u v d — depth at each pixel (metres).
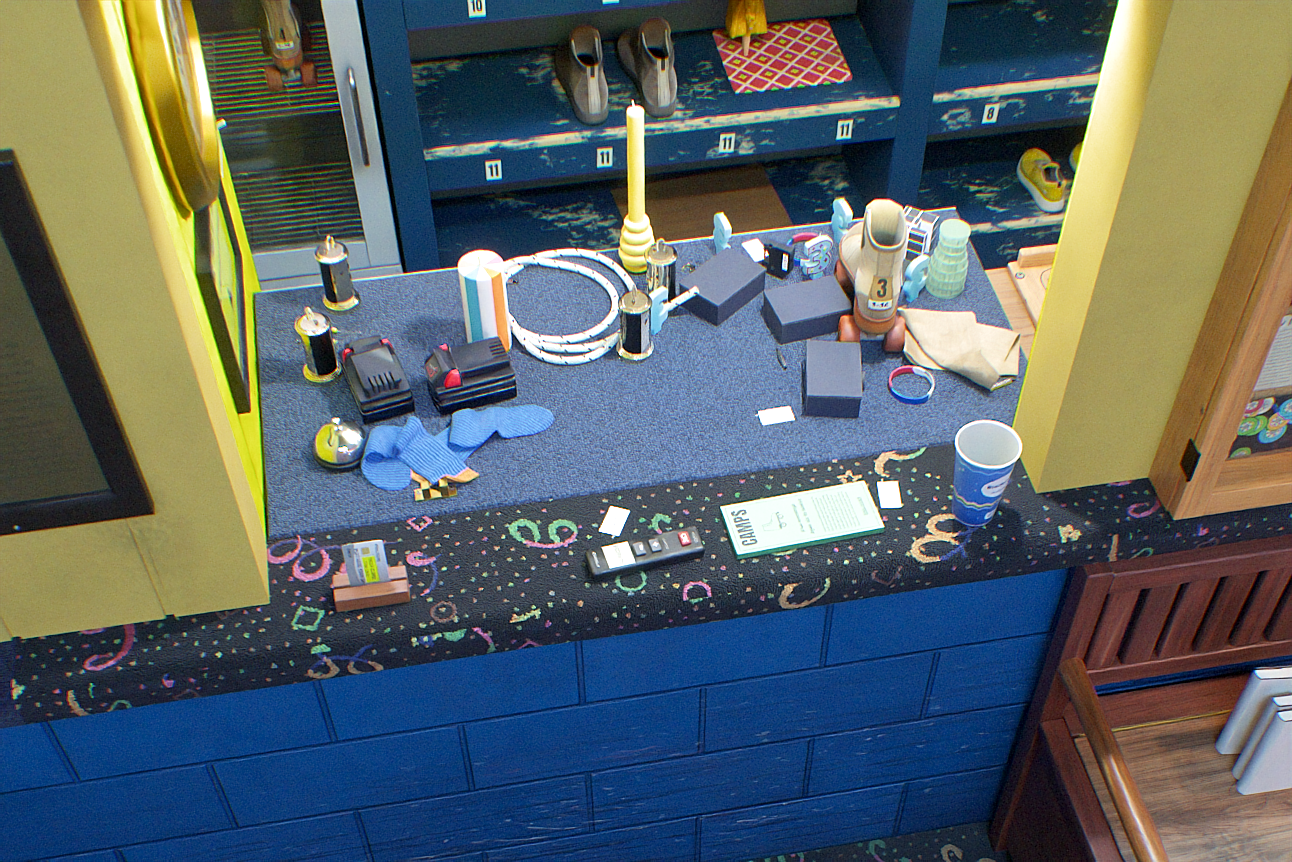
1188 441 2.133
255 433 2.272
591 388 2.383
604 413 2.352
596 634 2.172
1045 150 4.155
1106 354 2.059
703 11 3.746
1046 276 2.763
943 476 2.280
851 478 2.277
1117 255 1.923
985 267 4.053
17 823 2.533
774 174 4.090
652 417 2.347
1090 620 2.523
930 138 4.165
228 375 2.052
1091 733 2.527
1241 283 1.932
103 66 1.518
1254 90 1.763
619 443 2.316
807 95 3.628
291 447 2.307
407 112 3.378
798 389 2.384
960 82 3.661
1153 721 2.745
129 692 2.079
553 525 2.221
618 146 3.551
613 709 2.597
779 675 2.610
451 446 2.299
